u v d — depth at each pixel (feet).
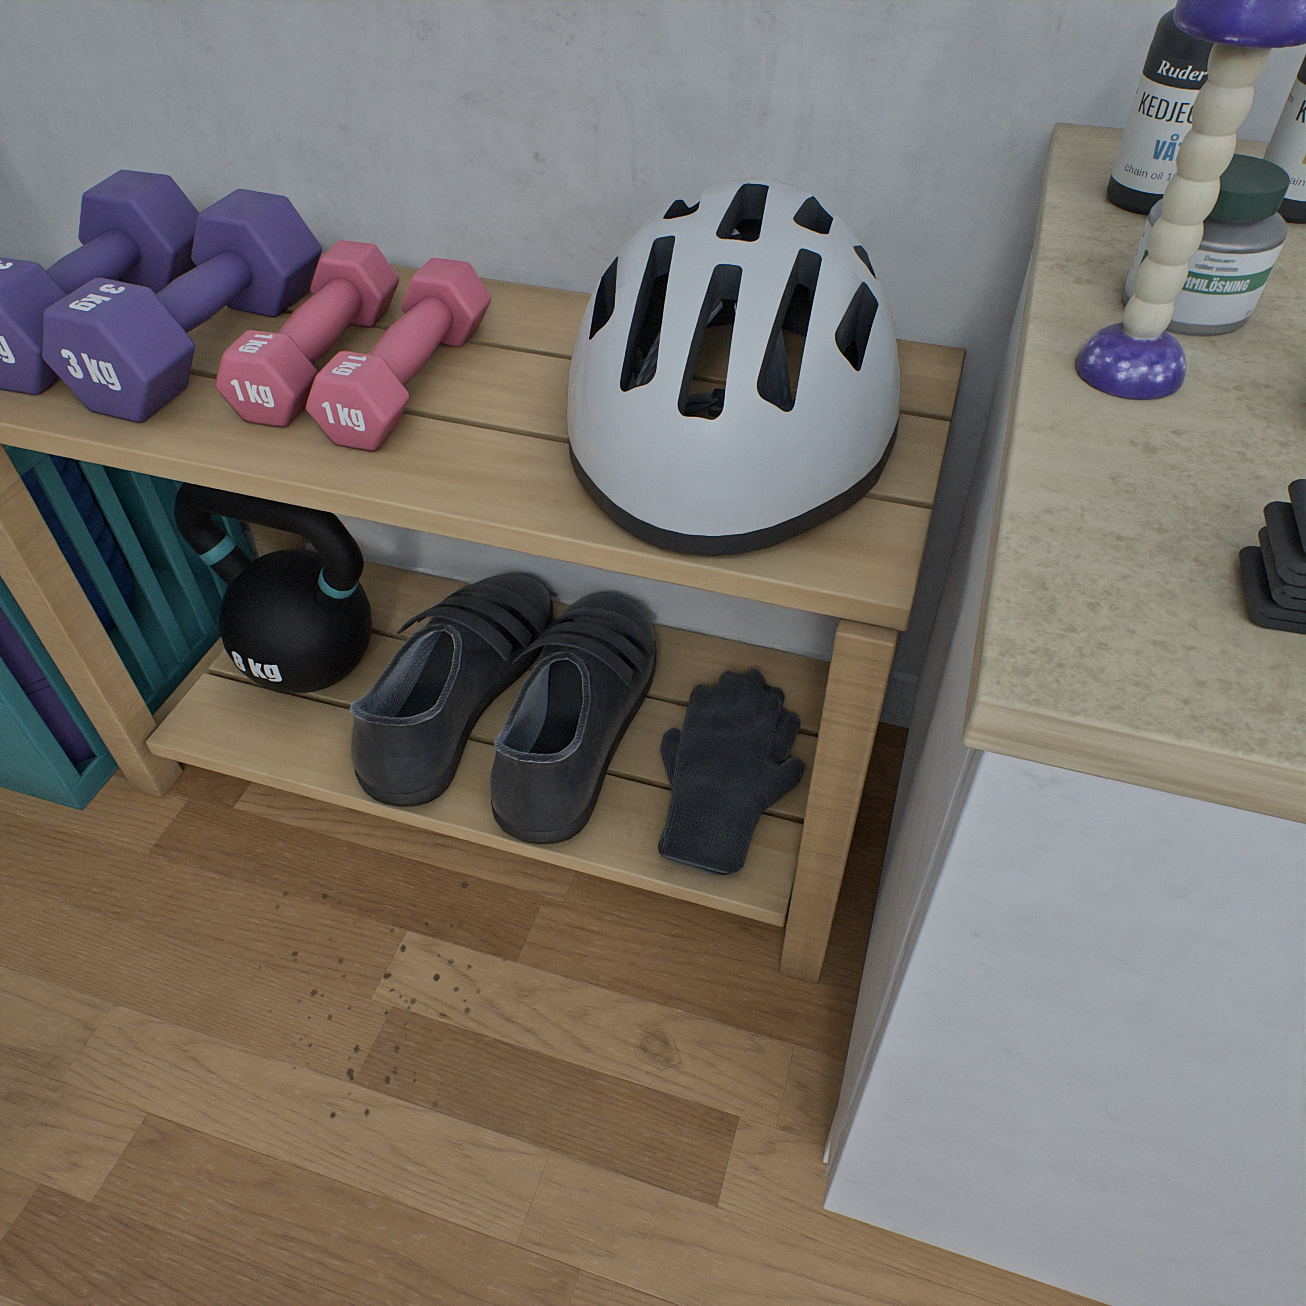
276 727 3.166
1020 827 1.151
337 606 3.037
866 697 1.992
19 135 2.932
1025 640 1.060
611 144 2.434
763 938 2.934
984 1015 1.453
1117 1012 1.347
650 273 1.973
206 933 2.959
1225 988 1.241
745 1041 2.729
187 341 2.252
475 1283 2.348
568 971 2.868
